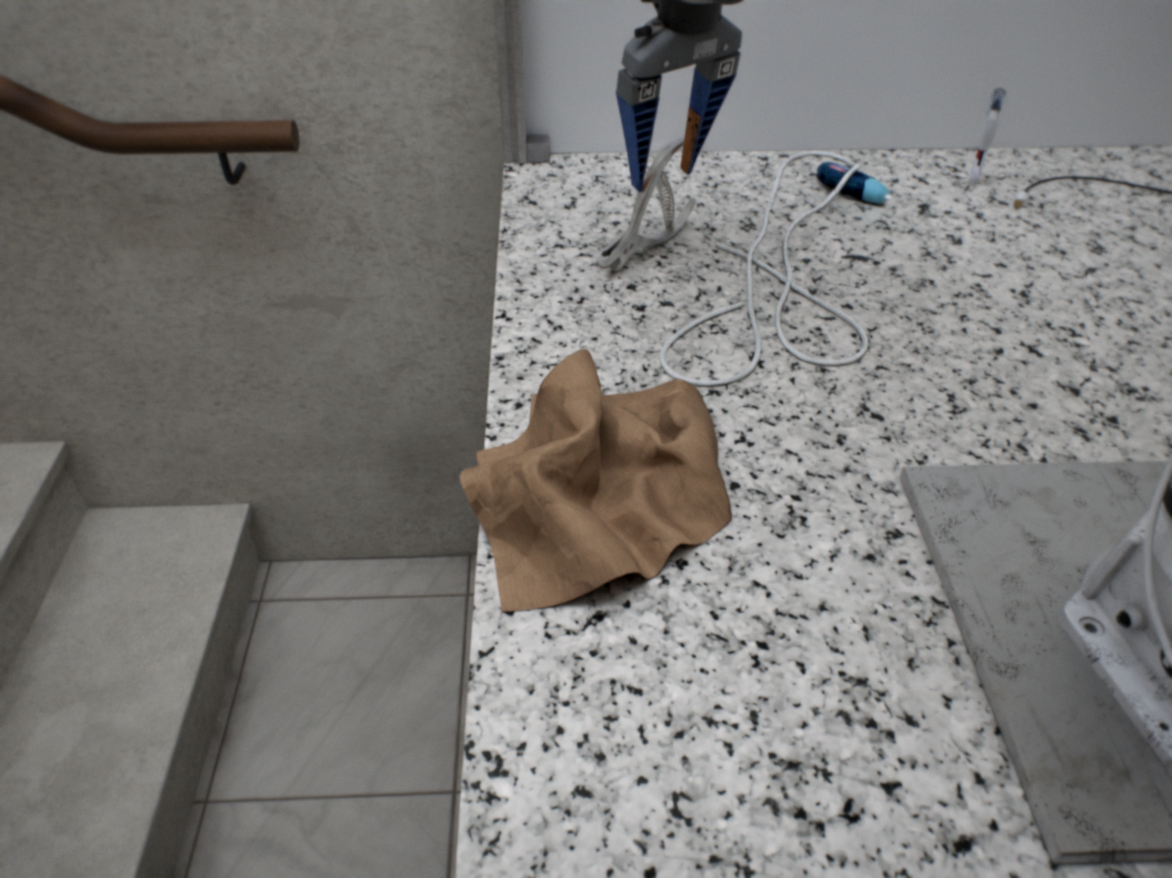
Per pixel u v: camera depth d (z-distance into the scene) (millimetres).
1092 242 1073
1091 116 1227
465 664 1692
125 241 1373
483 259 1419
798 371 896
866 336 930
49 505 1611
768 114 1210
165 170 1301
